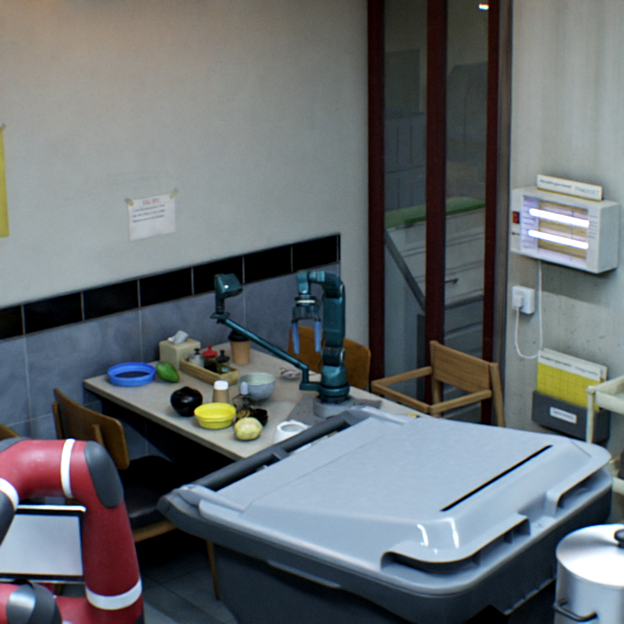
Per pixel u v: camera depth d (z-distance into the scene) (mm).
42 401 5252
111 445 4832
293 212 5860
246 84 5567
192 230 5547
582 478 3437
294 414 4944
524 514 3297
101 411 5434
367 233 6154
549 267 5178
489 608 3245
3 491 2475
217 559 3518
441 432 3752
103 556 2632
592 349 5093
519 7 5044
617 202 4878
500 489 3275
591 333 5083
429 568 3110
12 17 4854
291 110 5741
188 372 5371
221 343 5747
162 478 5166
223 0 5412
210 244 5618
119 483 2614
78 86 5082
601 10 4767
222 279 4869
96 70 5117
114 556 2638
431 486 3351
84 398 5371
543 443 3557
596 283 5021
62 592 5300
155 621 5086
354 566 3160
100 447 2583
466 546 3101
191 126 5440
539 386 5236
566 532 3395
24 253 5083
